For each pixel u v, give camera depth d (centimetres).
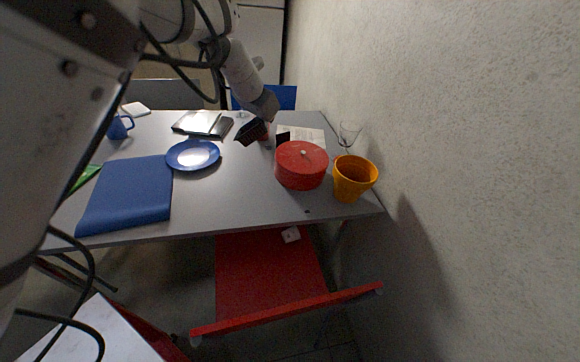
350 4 87.2
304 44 147.1
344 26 93.0
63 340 45.7
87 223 55.5
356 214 69.1
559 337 34.2
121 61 12.3
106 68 11.5
